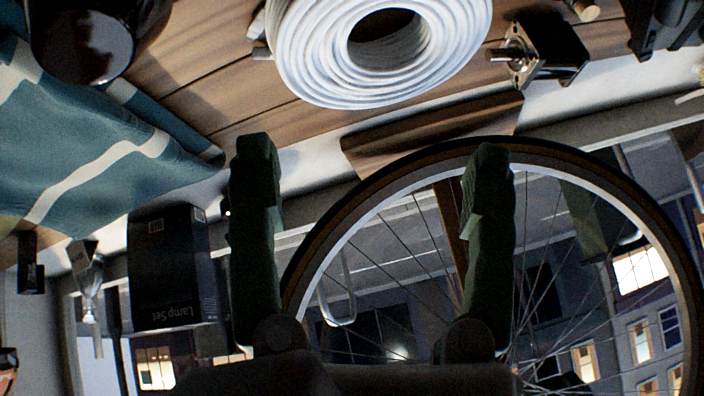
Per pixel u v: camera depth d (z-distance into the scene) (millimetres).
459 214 513
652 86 450
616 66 386
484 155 149
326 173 566
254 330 114
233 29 250
